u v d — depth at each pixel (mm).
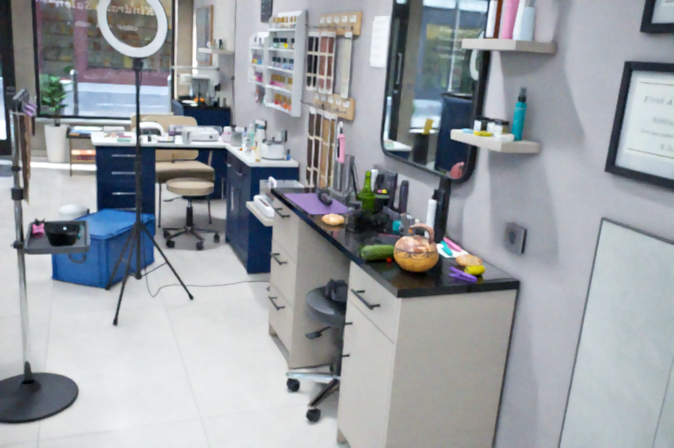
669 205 1558
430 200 2468
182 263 4383
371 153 3152
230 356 3127
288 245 2997
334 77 3582
